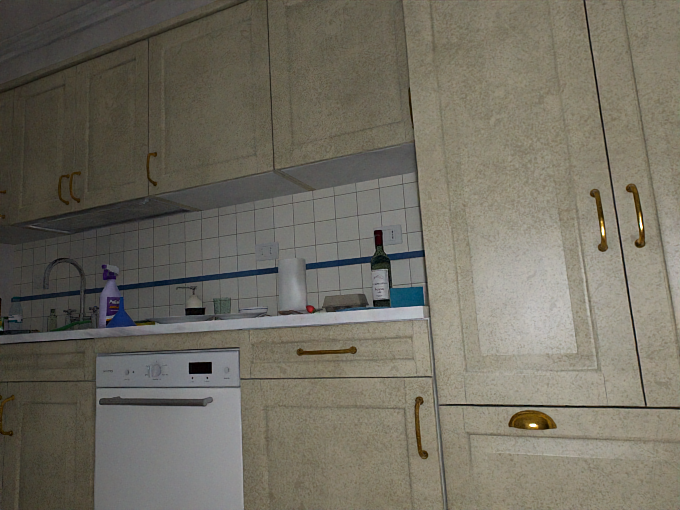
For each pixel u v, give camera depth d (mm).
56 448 1612
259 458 1300
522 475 1066
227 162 1776
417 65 1280
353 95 1597
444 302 1178
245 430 1327
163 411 1461
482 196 1173
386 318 1163
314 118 1648
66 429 1604
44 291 2577
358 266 1864
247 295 2054
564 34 1139
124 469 1496
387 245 1826
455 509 1113
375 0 1605
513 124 1163
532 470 1060
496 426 1099
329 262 1912
